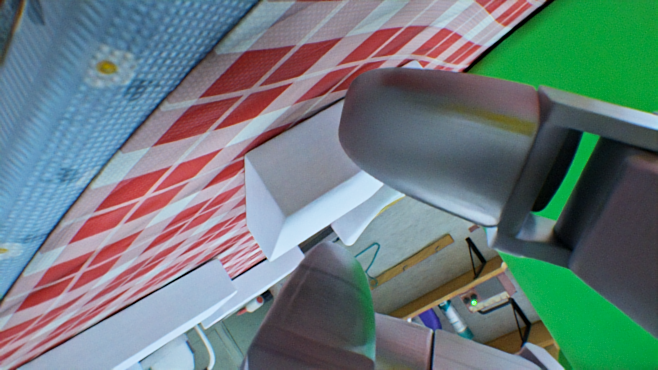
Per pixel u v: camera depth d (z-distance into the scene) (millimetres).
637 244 59
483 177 70
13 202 77
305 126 123
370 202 337
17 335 134
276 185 117
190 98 75
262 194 125
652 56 166
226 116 90
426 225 2200
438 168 72
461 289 1935
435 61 157
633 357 187
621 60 169
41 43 59
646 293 58
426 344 98
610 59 170
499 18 158
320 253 73
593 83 172
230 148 108
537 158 68
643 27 168
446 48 150
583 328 203
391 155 75
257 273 409
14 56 63
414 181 75
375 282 2402
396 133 73
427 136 71
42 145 68
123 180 87
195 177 111
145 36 58
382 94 73
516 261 225
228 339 2349
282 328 53
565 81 176
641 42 167
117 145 77
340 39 91
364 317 62
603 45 170
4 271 95
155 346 232
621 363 193
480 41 172
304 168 119
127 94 66
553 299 212
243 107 91
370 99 75
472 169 70
